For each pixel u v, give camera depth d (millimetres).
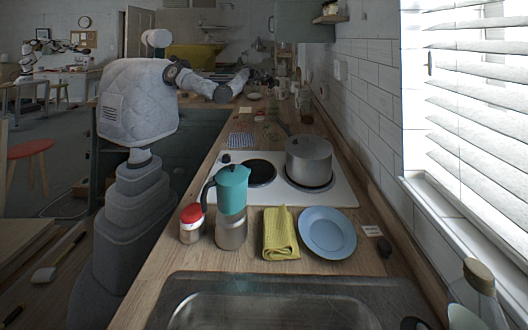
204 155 1611
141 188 1098
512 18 339
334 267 456
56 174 2097
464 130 411
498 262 314
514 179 328
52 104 4261
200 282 426
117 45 4442
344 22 936
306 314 400
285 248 476
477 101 503
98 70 4139
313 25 1080
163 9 4454
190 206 546
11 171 1687
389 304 392
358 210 607
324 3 980
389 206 550
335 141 1009
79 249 1358
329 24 1078
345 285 421
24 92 4465
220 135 1067
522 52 304
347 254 468
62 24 4499
